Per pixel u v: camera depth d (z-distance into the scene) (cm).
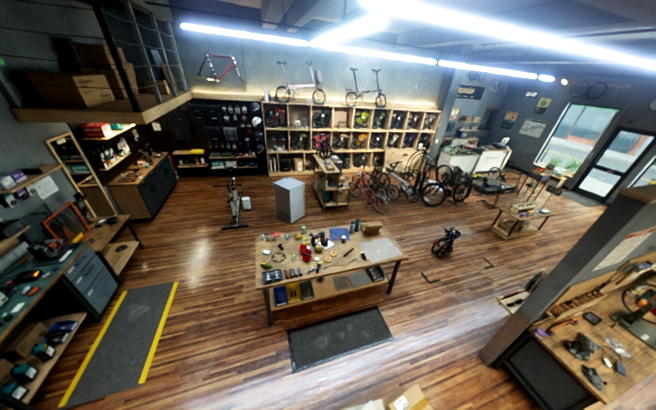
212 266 364.5
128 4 298.0
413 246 454.7
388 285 363.3
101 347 251.3
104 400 213.9
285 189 443.4
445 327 309.4
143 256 369.5
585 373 191.7
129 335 264.5
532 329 224.4
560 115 807.9
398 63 662.6
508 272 414.3
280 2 303.4
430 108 765.4
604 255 176.8
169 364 243.5
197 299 312.2
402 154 721.7
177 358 249.0
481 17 392.8
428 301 343.6
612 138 699.4
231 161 626.6
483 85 908.0
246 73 555.5
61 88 271.4
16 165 252.5
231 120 591.1
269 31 526.8
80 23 374.0
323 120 653.9
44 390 216.2
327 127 685.3
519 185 805.8
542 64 841.6
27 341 221.2
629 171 674.1
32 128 275.0
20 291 206.7
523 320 224.4
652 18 68.9
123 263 331.9
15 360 216.5
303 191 476.6
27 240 251.2
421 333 298.9
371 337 288.0
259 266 263.0
